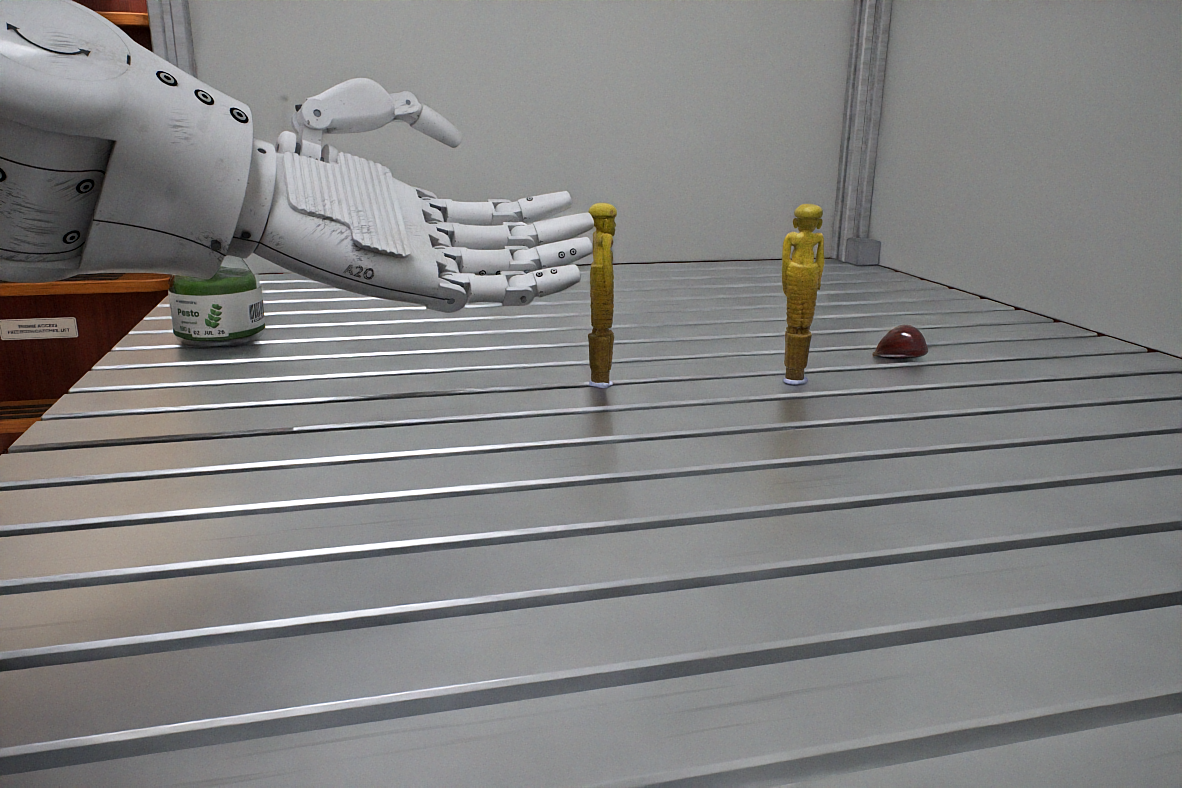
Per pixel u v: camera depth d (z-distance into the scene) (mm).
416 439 448
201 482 393
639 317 719
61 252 361
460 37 865
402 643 277
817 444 449
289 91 842
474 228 470
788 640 282
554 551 337
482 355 602
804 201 1003
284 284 831
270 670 263
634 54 910
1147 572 327
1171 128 618
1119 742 238
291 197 392
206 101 359
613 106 920
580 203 941
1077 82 696
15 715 242
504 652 274
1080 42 691
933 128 876
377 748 232
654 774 224
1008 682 263
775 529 357
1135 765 230
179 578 314
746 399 522
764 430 476
